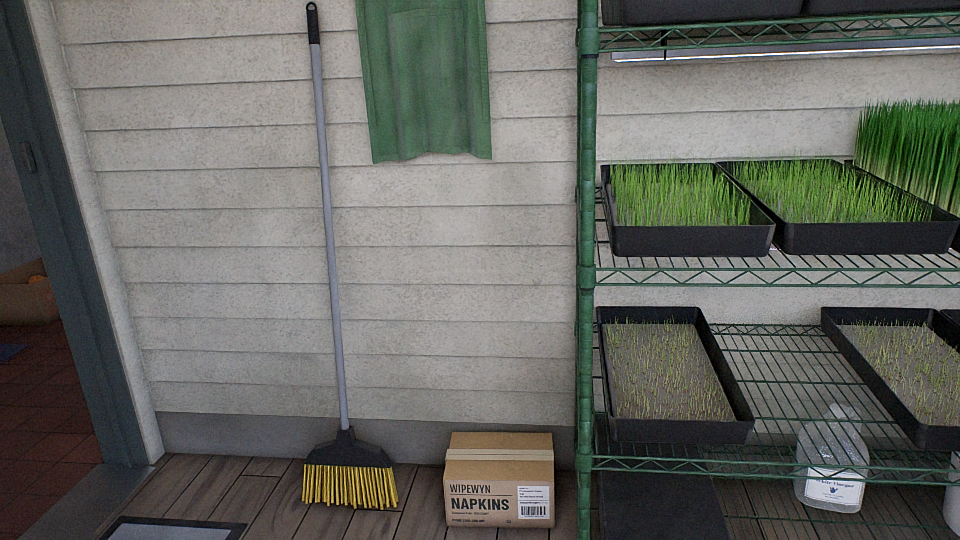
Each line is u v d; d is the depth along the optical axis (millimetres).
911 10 939
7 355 2903
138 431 2043
